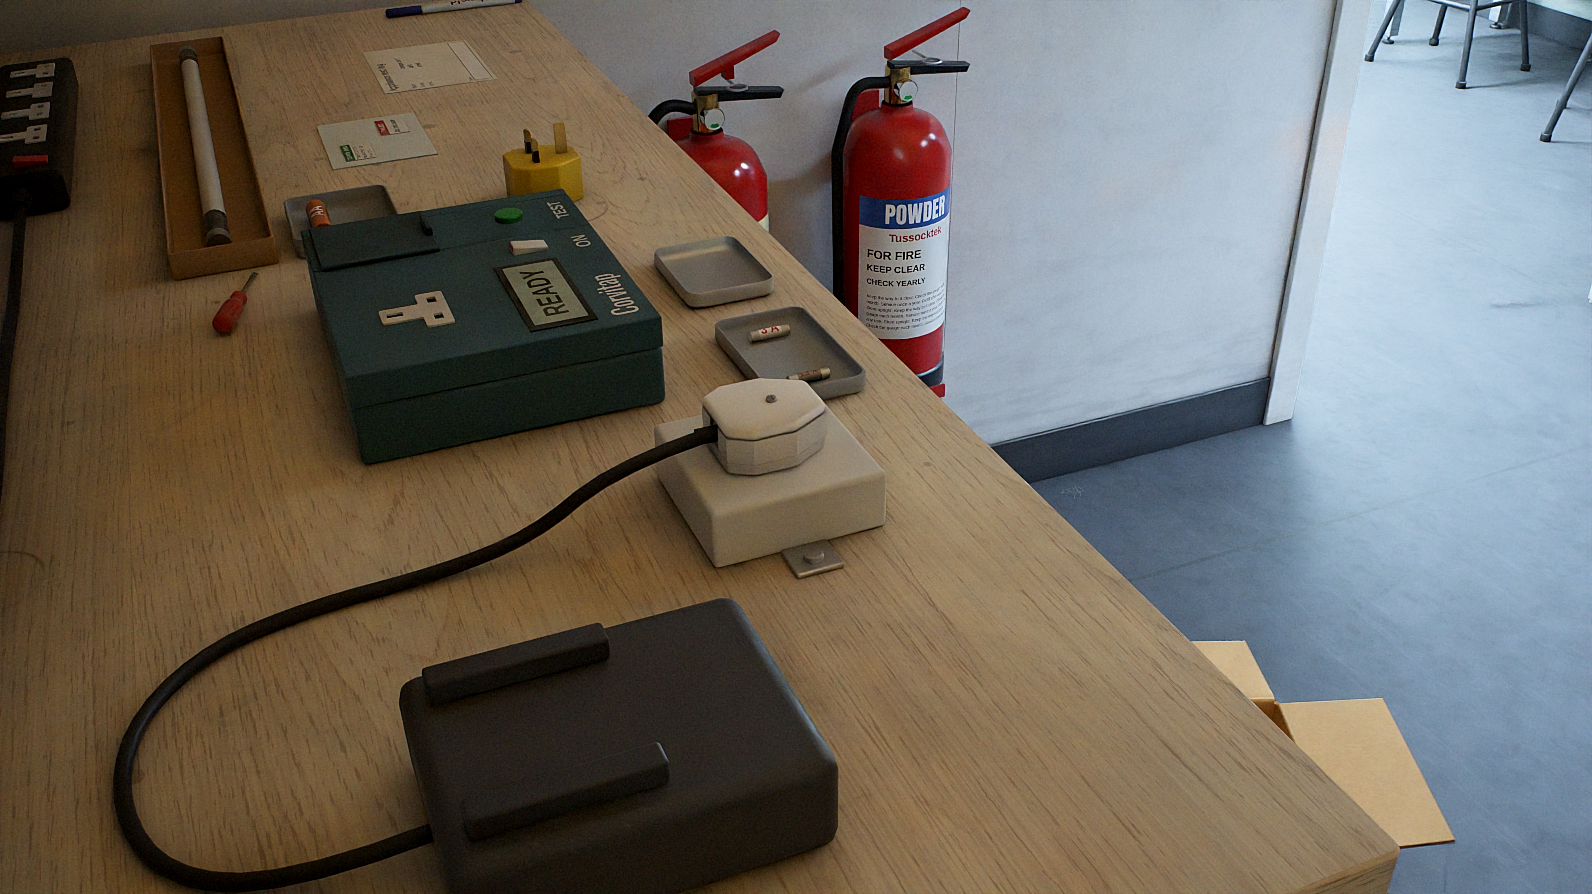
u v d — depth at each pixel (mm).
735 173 1703
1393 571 2148
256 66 1376
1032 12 1937
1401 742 1514
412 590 655
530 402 766
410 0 1608
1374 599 2090
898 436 768
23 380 833
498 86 1308
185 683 600
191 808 538
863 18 1843
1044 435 2325
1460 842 1684
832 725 575
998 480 730
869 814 534
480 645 621
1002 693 591
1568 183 3519
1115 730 571
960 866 511
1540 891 1618
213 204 1014
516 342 747
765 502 659
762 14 1785
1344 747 1516
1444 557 2177
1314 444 2465
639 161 1134
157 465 750
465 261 837
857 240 1858
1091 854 515
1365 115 3968
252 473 742
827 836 513
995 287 2145
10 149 1085
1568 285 3009
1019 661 608
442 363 734
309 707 587
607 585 657
